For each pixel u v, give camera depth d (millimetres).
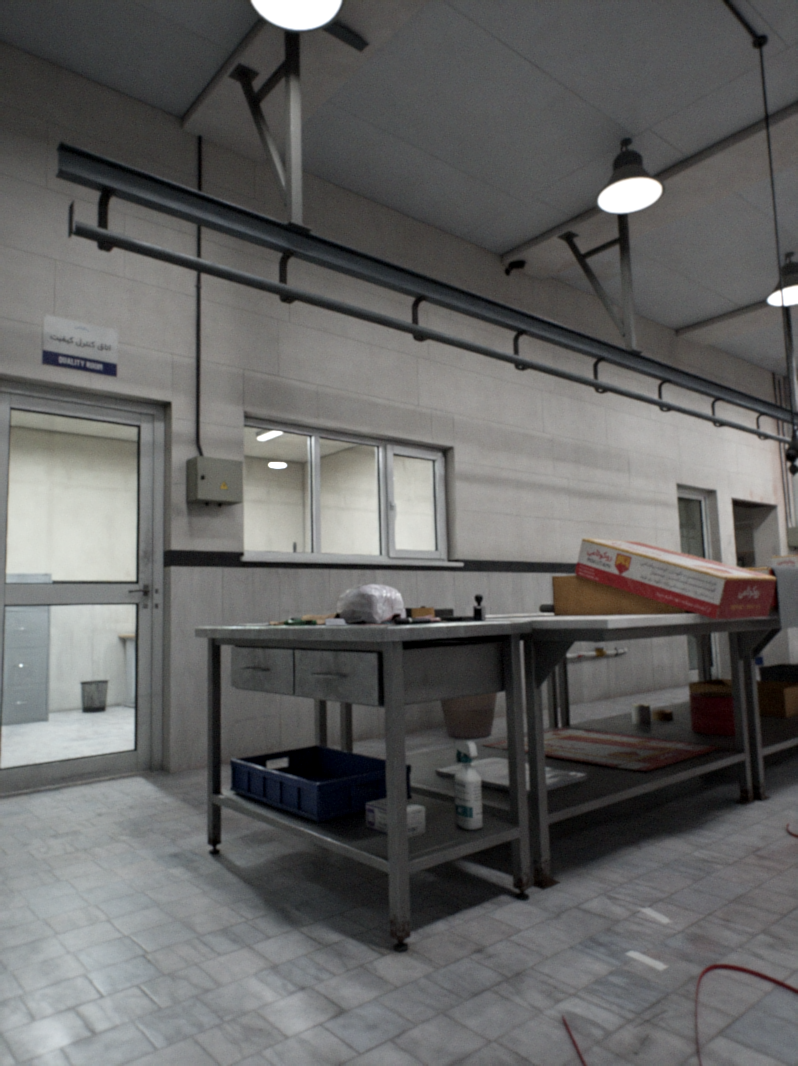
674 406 5885
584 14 3930
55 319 4035
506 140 4970
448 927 2058
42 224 4043
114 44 4044
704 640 5201
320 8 3359
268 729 4628
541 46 4145
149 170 4484
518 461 6466
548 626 2339
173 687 4260
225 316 4723
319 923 2109
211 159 4771
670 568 2607
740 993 1668
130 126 4433
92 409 4254
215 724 2802
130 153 4415
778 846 2657
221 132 4683
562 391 6989
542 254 6425
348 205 5489
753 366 9805
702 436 8694
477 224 6046
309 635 2232
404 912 1930
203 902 2288
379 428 5468
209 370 4612
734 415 9293
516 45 4133
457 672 2204
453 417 5990
